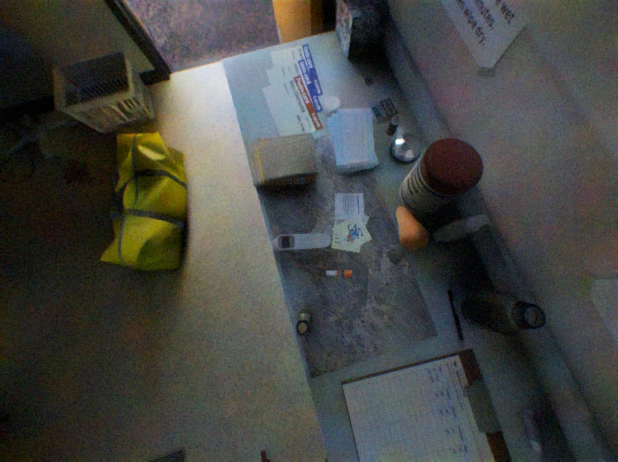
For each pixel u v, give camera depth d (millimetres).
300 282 636
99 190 1701
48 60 1572
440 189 517
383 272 639
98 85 1749
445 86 622
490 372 582
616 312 397
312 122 750
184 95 1878
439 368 583
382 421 558
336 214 677
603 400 464
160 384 1404
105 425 1360
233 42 1994
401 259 646
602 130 90
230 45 1987
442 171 507
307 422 1347
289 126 750
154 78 1877
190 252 1585
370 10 692
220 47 1984
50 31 1442
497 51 461
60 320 1498
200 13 2075
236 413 1363
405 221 630
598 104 89
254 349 1440
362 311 617
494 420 545
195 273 1552
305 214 680
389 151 726
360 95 775
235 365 1421
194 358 1434
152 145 1428
